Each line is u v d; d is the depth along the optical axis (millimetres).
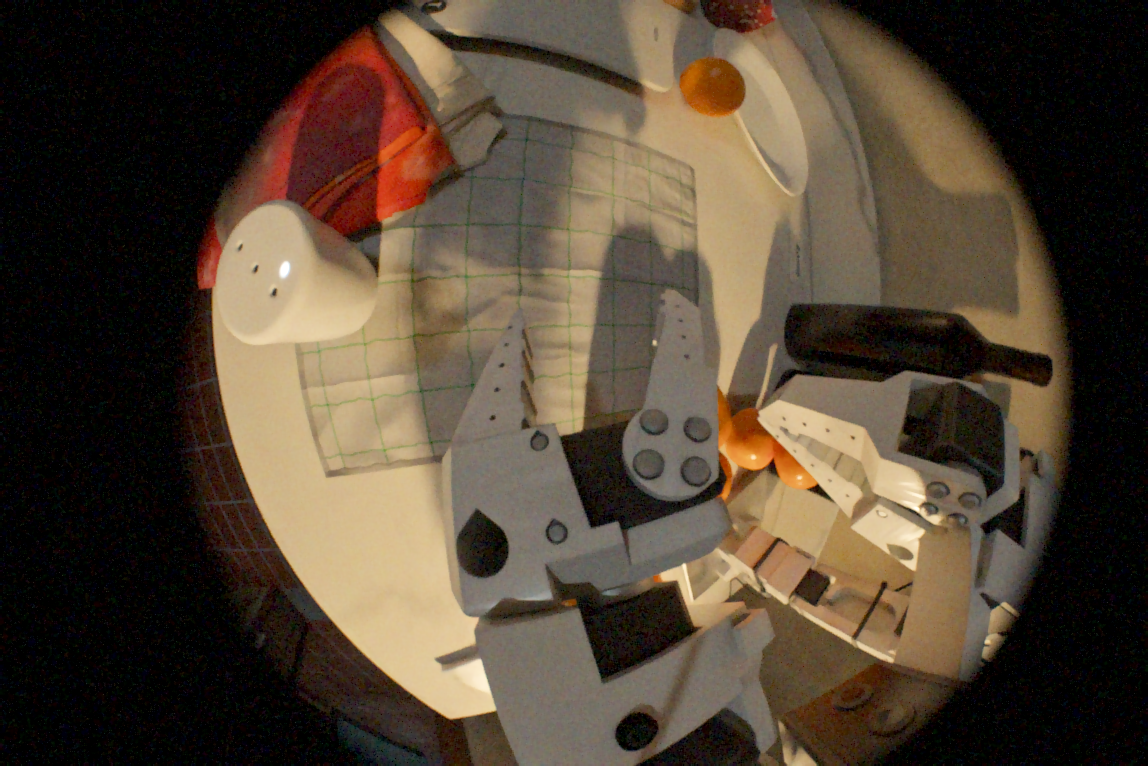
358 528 110
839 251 260
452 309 123
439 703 150
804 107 212
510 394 73
